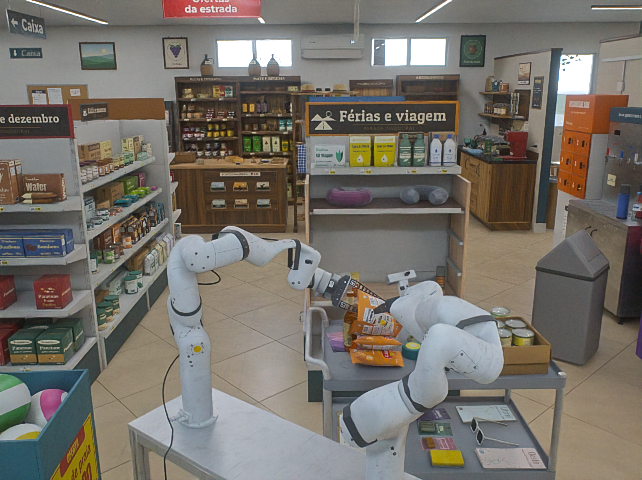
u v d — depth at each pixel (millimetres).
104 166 4220
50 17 7614
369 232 3495
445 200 3200
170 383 3589
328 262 3542
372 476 1383
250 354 3972
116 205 4558
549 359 1986
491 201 7220
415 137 3175
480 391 3467
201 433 1766
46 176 3220
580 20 8439
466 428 2224
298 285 1809
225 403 1934
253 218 7236
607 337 4197
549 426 3105
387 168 3148
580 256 3622
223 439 1735
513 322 2099
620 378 3608
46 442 1836
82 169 3802
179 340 1755
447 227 3490
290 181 9226
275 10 7097
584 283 3632
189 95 8612
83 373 2193
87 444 2199
